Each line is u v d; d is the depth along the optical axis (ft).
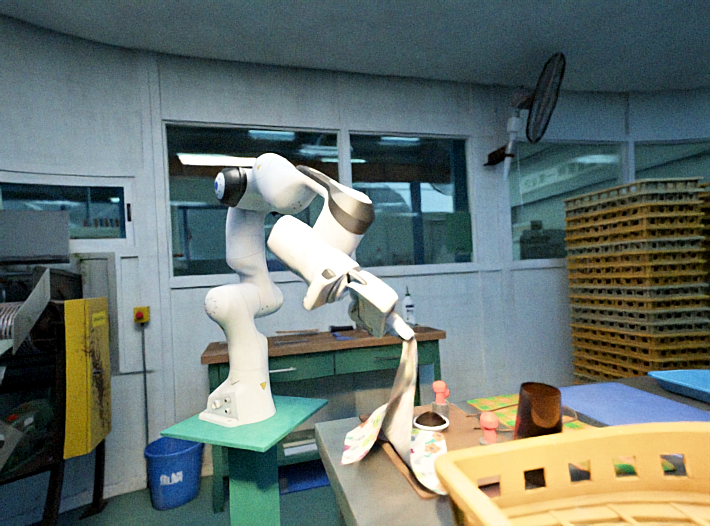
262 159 3.035
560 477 1.607
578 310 9.255
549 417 1.732
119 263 7.143
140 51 7.337
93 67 7.200
